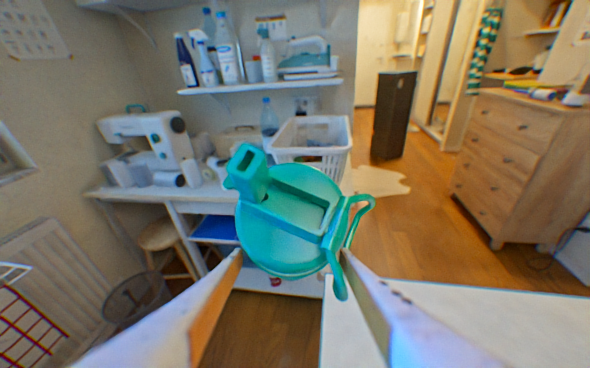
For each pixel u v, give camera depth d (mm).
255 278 1236
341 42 1055
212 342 1078
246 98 1275
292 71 1010
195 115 1386
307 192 115
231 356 1020
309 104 1180
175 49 1199
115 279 1128
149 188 963
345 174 931
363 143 3264
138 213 1309
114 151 1162
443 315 431
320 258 113
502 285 1211
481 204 1495
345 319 439
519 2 2000
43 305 817
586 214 1168
